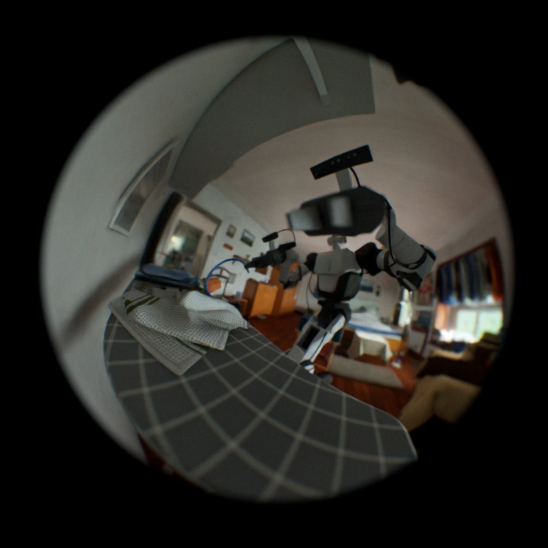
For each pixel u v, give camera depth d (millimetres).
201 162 310
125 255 238
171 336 122
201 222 2671
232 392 80
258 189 1590
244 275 2706
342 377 906
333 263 552
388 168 586
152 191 230
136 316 96
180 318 177
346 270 491
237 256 2234
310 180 1199
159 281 324
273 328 2317
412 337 1334
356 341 1397
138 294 166
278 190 1536
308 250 3829
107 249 99
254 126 175
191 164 312
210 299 282
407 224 1086
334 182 1102
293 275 791
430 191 444
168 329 123
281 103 102
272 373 134
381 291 3039
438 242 879
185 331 140
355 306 3250
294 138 682
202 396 60
